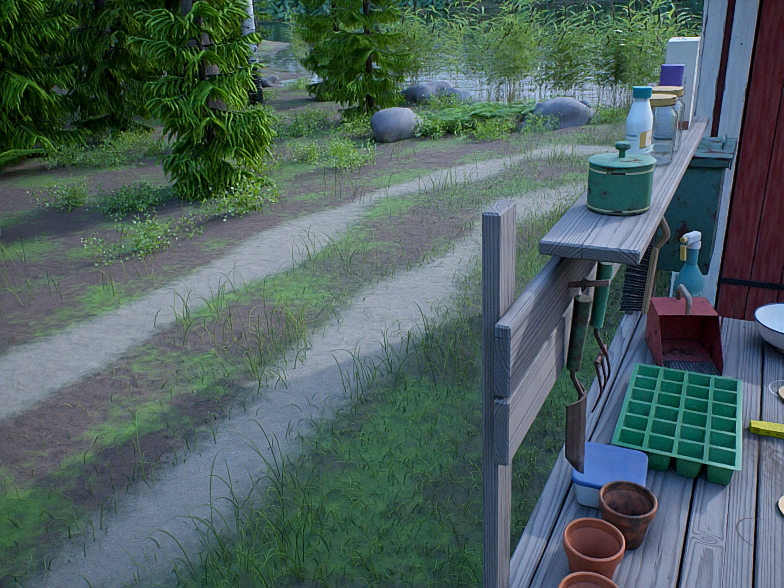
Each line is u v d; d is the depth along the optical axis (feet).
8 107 31.278
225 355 11.726
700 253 6.444
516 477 7.994
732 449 4.096
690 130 5.000
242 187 21.439
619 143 3.169
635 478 3.845
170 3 42.669
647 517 3.478
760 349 5.527
